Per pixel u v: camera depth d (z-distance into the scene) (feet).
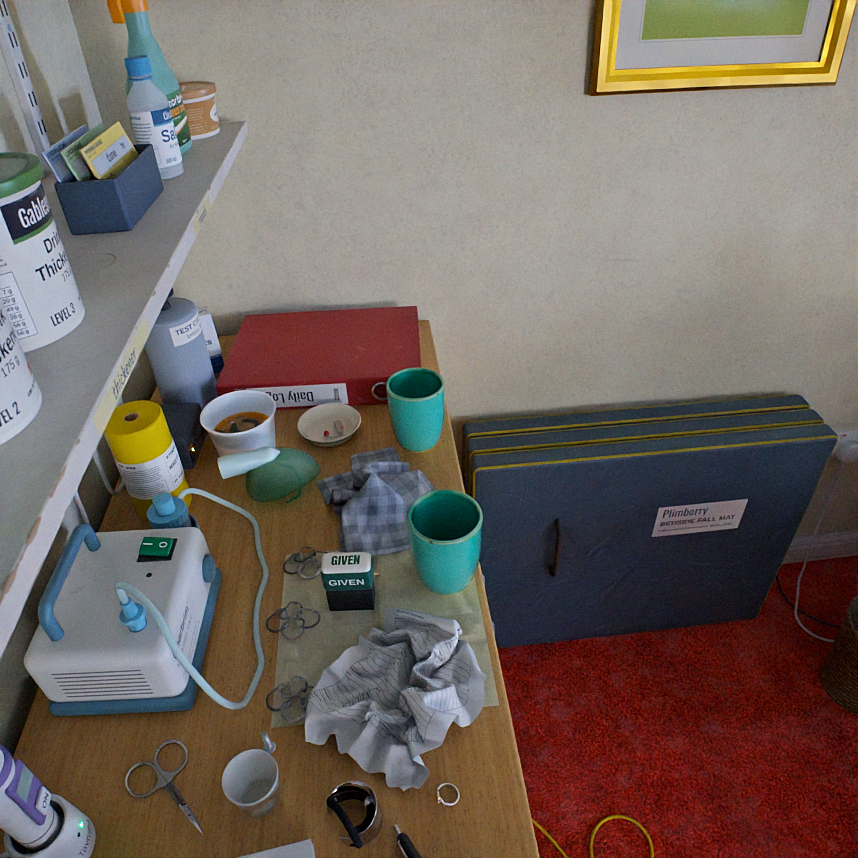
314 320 3.835
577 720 4.916
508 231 3.847
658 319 4.311
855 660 4.570
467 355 4.349
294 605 2.407
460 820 1.805
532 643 5.406
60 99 2.820
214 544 2.662
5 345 1.160
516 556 4.709
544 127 3.501
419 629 2.221
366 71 3.255
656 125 3.542
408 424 2.928
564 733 4.841
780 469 4.419
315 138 3.431
